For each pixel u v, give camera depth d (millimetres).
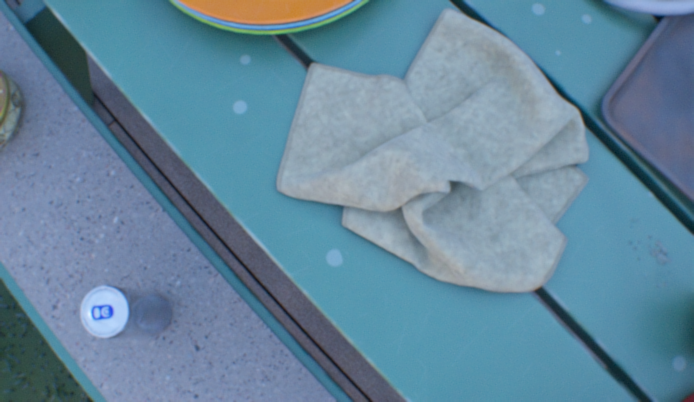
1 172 772
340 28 503
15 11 875
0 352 1129
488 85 473
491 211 453
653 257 455
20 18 872
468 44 487
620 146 480
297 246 459
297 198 468
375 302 449
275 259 457
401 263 456
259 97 488
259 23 461
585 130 481
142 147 1233
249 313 728
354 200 444
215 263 745
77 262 743
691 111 484
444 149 453
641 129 480
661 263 454
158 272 740
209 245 754
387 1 509
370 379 1121
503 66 477
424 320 445
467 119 460
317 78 490
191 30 504
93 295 583
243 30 478
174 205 767
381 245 450
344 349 1135
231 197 468
